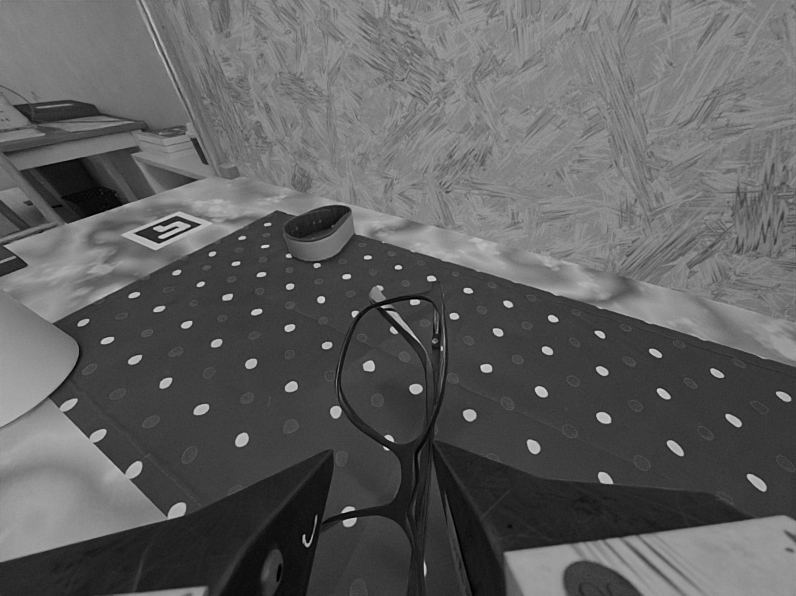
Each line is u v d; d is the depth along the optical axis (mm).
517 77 199
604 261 249
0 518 114
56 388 157
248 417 147
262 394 157
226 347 181
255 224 305
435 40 207
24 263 239
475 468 60
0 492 120
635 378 170
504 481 52
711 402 159
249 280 233
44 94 1656
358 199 338
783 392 165
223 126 369
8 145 978
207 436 140
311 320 200
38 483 123
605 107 187
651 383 168
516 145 225
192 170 799
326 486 77
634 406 157
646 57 165
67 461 130
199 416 147
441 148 255
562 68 185
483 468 60
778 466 134
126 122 1259
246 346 182
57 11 1120
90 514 116
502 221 271
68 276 233
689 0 146
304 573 56
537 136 215
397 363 175
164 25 304
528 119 211
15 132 1076
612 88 180
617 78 176
